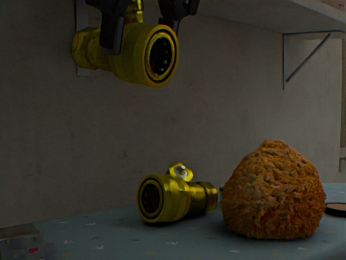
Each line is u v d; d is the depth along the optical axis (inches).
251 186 20.10
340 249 19.95
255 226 20.98
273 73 36.97
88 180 28.17
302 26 32.57
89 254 19.18
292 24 32.17
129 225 23.80
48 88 24.99
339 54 43.33
